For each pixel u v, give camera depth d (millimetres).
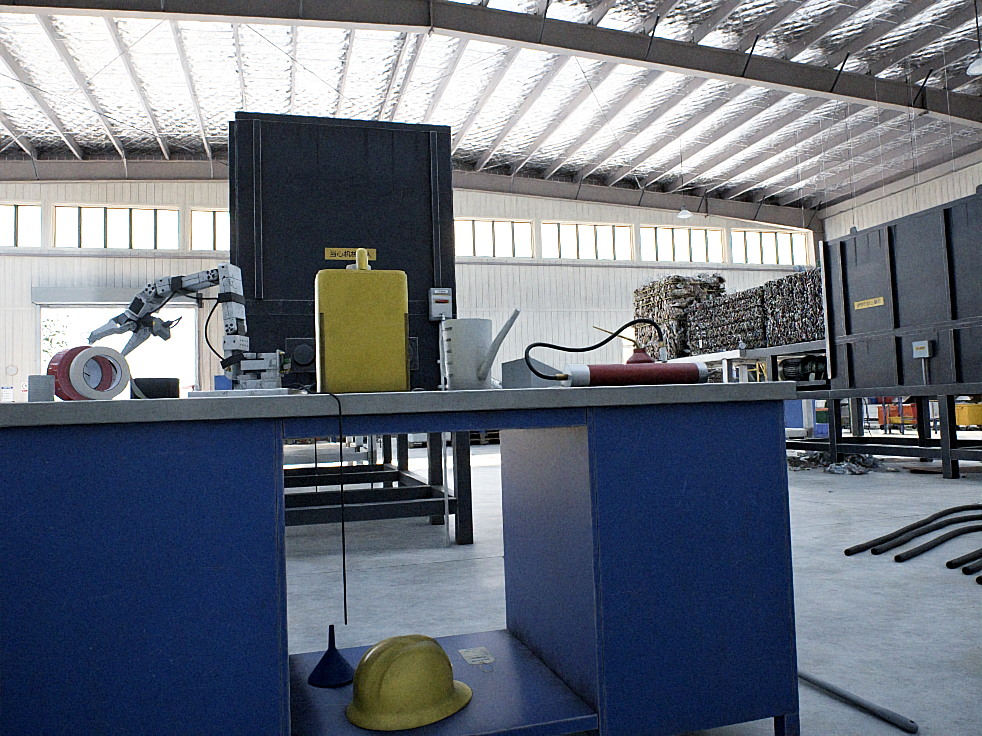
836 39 16081
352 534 4884
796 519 4827
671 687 1497
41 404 1198
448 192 4490
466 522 4389
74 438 1227
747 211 27457
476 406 1402
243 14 13374
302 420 1332
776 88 16614
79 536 1219
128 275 21676
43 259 21069
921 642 2328
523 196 25078
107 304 21405
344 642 2569
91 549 1223
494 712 1477
